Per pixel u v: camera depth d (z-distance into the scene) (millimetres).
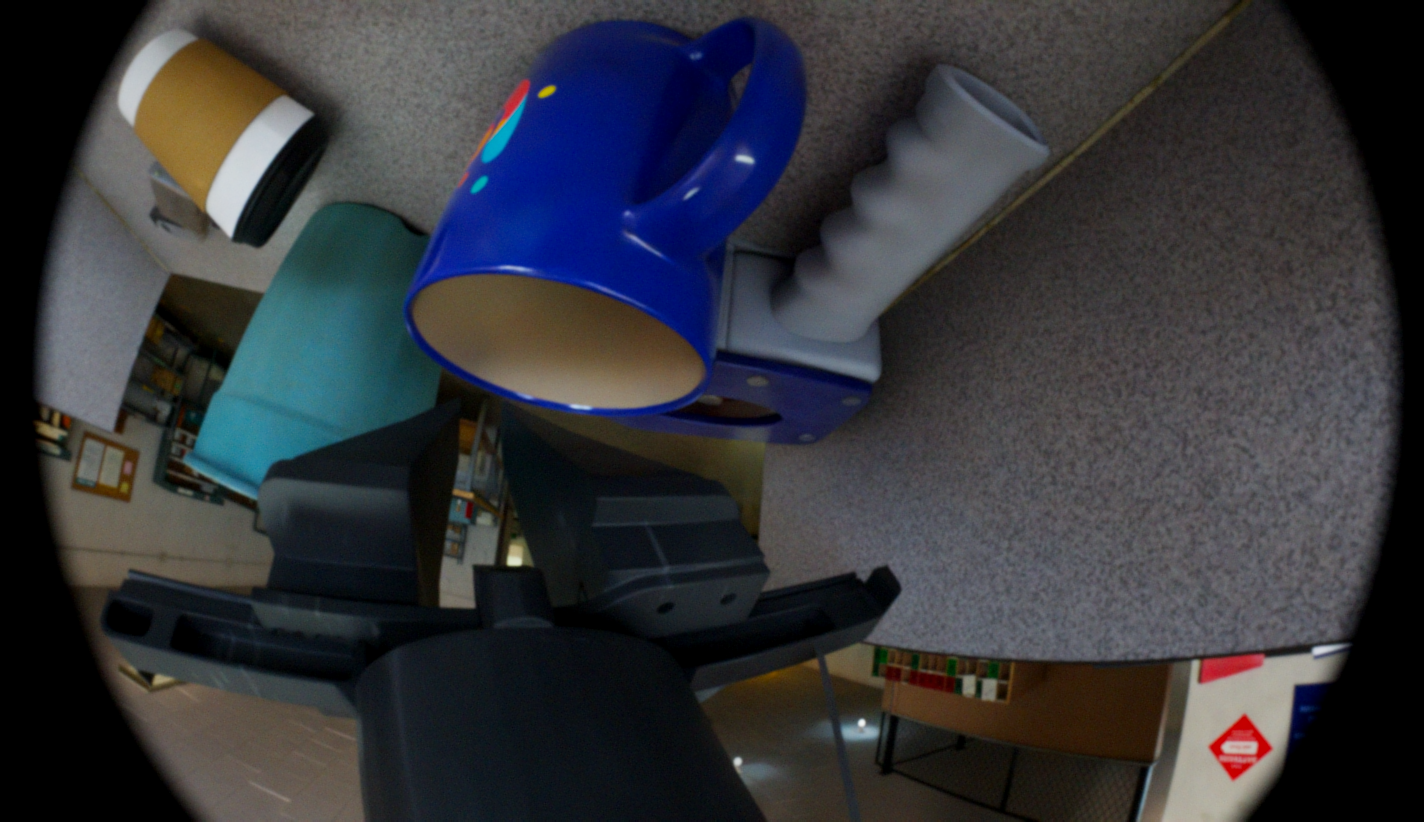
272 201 114
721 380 212
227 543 3824
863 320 200
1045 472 139
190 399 3104
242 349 148
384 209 202
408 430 85
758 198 85
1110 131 116
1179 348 92
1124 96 103
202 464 111
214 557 3458
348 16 95
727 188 81
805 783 3069
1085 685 1831
